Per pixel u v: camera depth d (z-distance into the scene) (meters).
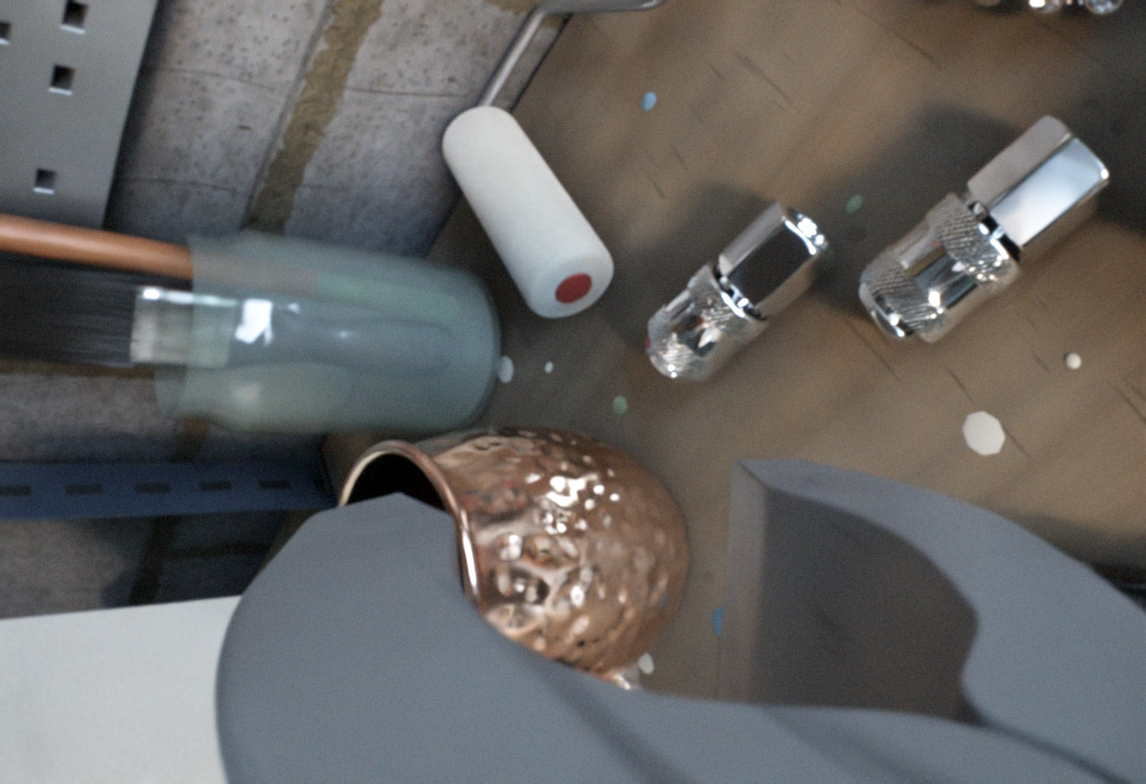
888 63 0.187
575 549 0.186
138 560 0.472
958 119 0.173
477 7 0.275
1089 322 0.150
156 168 0.265
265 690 0.052
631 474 0.219
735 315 0.197
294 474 0.450
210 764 0.215
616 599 0.194
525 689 0.052
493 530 0.176
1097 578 0.063
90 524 0.417
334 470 0.435
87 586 0.468
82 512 0.347
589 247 0.244
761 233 0.189
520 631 0.175
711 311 0.200
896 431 0.185
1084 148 0.131
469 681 0.053
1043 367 0.158
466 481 0.183
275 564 0.081
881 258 0.166
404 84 0.289
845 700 0.089
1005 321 0.165
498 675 0.054
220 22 0.233
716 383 0.229
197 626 0.245
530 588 0.176
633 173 0.258
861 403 0.193
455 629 0.061
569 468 0.202
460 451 0.194
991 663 0.052
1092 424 0.149
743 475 0.118
